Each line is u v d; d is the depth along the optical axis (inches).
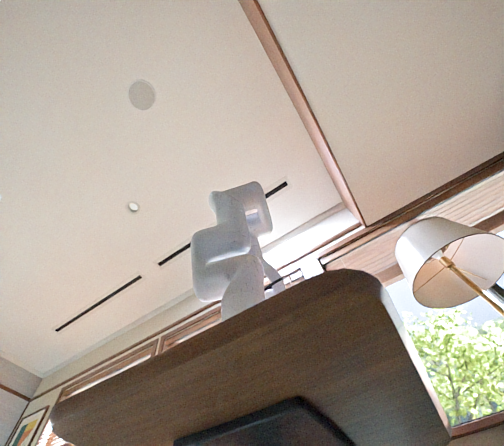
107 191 92.10
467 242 48.62
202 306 105.59
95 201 93.93
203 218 98.83
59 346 136.13
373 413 17.92
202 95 77.26
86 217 97.16
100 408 16.51
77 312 122.95
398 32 56.15
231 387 15.50
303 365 14.53
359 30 55.88
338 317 12.53
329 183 92.88
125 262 108.49
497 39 56.91
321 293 11.91
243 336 13.05
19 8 64.81
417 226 48.18
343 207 96.05
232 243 26.66
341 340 13.47
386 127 66.79
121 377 15.79
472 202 67.72
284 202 96.31
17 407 131.67
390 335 13.40
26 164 86.10
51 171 87.66
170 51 71.22
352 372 15.08
